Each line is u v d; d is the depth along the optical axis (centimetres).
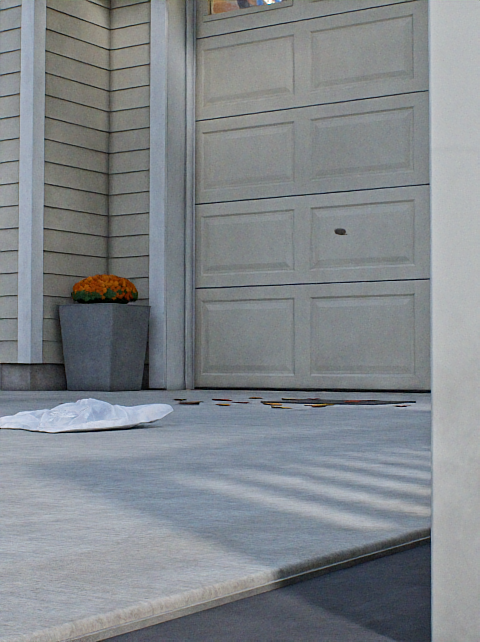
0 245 616.5
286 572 82.5
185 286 646.8
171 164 639.4
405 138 585.4
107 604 69.0
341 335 601.2
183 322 645.7
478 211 60.9
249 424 276.3
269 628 68.3
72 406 268.1
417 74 582.7
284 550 89.4
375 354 590.5
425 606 74.4
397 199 586.4
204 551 88.8
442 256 61.9
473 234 61.0
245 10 638.6
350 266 600.1
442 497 61.5
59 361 620.6
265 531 99.5
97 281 608.1
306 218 614.3
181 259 645.3
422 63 581.4
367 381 592.4
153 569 80.9
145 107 645.6
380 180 591.8
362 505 117.9
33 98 606.7
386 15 593.0
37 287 606.8
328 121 609.9
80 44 639.8
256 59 634.6
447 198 61.9
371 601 76.1
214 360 643.1
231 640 65.3
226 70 645.0
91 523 104.2
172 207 639.4
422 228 578.5
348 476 148.5
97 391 602.7
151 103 640.3
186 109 650.3
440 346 61.8
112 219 655.5
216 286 643.5
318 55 613.9
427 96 579.4
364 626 68.8
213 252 645.5
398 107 587.8
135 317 614.5
